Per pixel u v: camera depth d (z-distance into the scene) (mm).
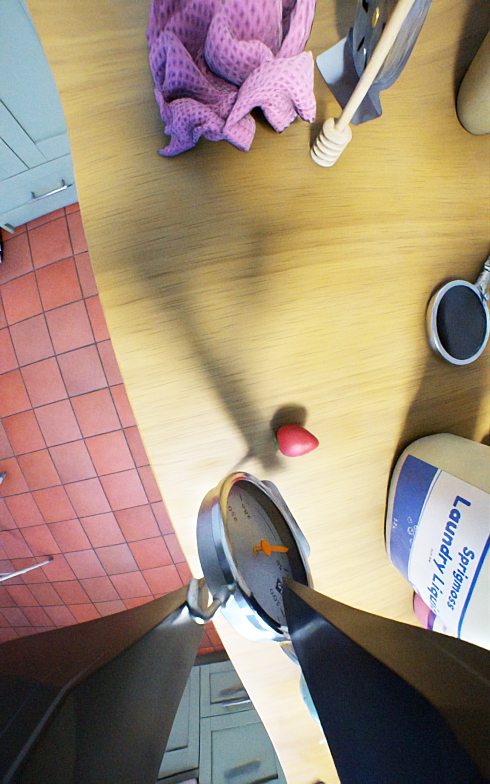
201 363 163
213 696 1080
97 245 143
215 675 1201
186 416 169
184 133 119
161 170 137
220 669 1229
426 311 169
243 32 99
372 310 165
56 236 891
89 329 979
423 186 150
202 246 149
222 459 177
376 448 186
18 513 1104
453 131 142
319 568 204
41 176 630
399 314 167
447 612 126
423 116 138
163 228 145
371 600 220
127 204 140
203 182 141
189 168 138
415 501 160
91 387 1024
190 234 147
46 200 748
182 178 139
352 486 190
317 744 288
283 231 151
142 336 157
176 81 104
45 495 1097
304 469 184
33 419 1027
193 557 191
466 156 146
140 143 132
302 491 187
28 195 691
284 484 185
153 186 139
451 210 154
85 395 1028
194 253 150
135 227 143
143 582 1231
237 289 156
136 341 157
